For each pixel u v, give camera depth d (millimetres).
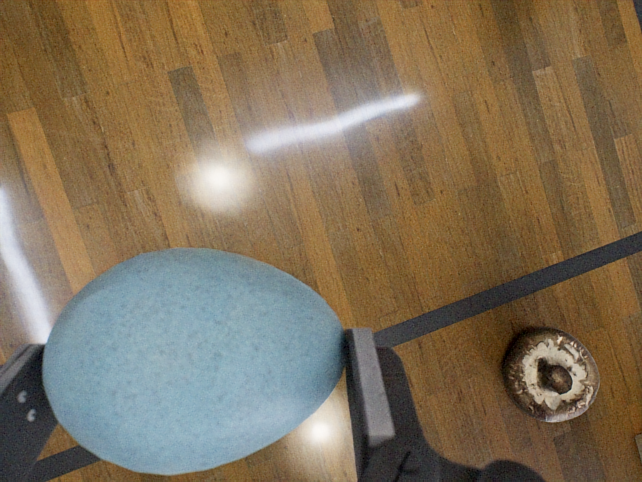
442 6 306
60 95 270
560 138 322
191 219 284
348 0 296
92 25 272
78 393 97
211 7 283
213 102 284
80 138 272
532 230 320
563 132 322
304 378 108
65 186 272
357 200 300
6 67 265
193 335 98
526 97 317
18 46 266
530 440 324
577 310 327
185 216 283
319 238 297
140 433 96
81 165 273
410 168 305
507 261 318
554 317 324
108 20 273
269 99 289
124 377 94
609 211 329
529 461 324
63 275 273
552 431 326
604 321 331
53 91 270
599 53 325
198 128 283
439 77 307
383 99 301
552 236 323
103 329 98
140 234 279
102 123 274
